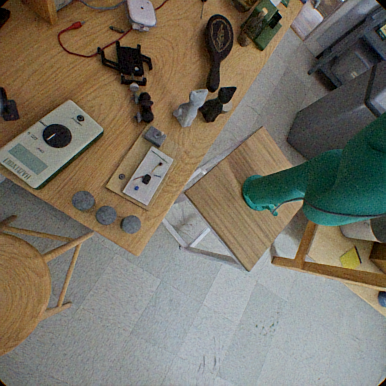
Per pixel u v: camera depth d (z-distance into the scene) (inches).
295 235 64.69
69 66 16.89
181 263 49.86
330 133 58.31
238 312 53.50
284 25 28.24
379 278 36.31
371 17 64.17
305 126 63.27
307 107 68.83
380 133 12.22
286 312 59.09
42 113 15.64
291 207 30.06
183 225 51.49
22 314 20.04
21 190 40.20
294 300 60.78
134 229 14.63
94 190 16.20
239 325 53.05
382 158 12.28
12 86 15.16
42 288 20.94
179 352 46.60
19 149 13.74
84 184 16.00
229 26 22.26
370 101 46.61
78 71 17.09
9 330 19.47
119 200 16.79
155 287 46.80
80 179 15.94
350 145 14.23
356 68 75.86
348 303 68.99
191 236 51.85
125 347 42.78
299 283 62.44
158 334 45.53
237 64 23.86
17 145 13.74
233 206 26.38
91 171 16.32
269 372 54.23
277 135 68.30
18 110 15.08
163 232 49.37
